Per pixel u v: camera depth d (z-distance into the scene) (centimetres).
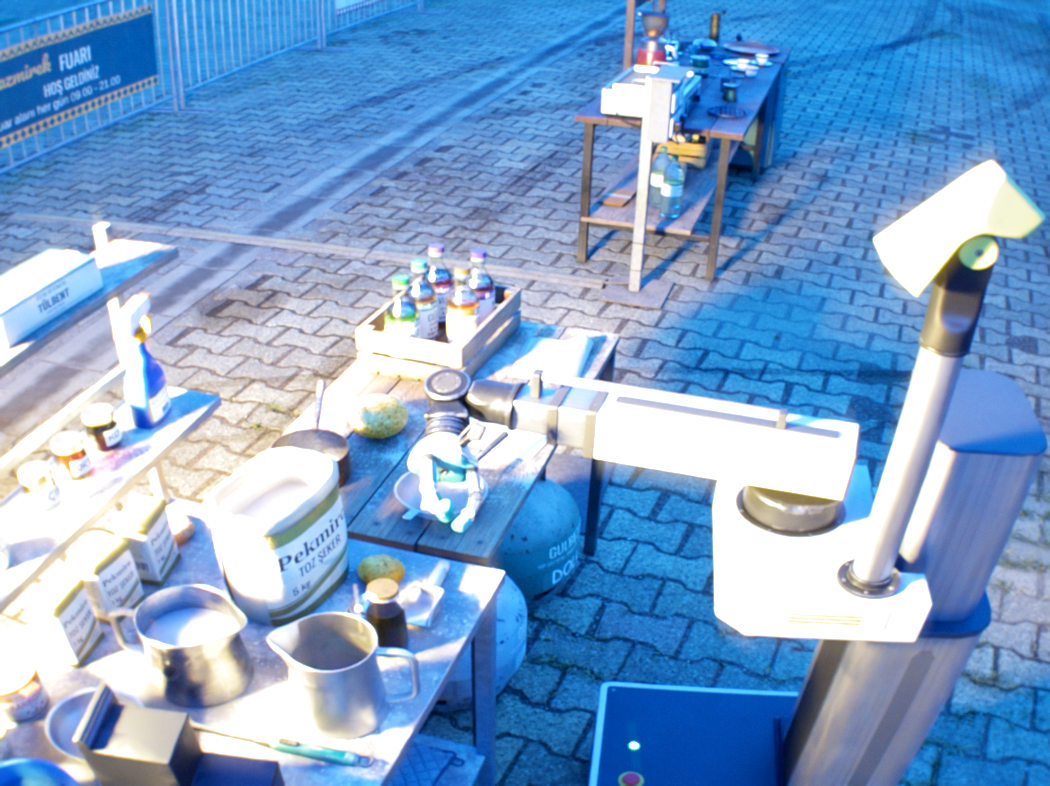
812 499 148.8
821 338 412.0
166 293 441.0
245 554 153.5
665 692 218.4
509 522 191.2
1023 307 444.6
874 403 369.4
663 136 386.9
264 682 151.9
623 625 270.1
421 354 228.7
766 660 258.3
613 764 200.7
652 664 257.6
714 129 413.6
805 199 554.1
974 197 102.0
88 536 296.1
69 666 151.4
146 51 645.6
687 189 492.4
